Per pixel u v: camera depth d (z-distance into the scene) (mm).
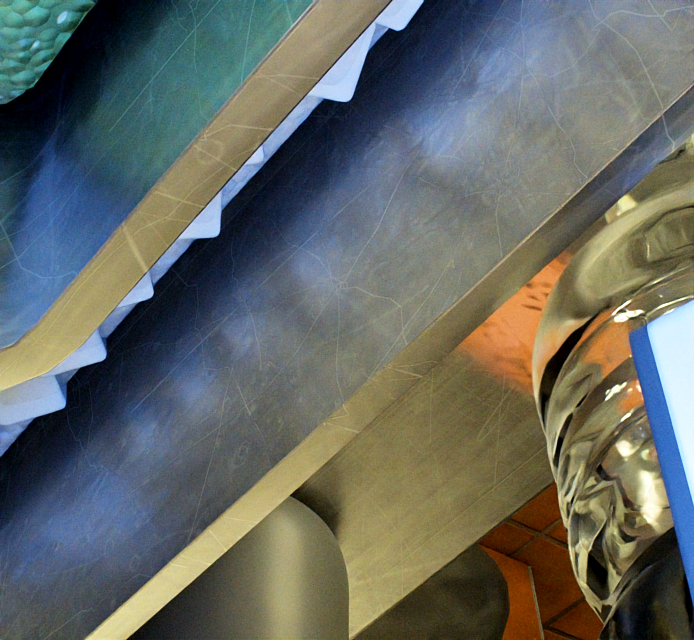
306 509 490
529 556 2016
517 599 1959
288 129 360
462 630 1287
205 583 450
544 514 1953
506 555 2011
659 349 109
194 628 440
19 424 426
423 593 1243
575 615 2127
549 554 2017
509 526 1966
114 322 401
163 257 385
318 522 491
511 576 1983
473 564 1226
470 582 1239
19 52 265
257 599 451
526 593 1981
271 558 464
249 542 464
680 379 105
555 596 2089
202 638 437
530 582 2003
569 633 2159
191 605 445
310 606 463
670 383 106
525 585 1991
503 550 2002
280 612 452
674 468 99
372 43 345
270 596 454
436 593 1245
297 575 466
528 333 451
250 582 454
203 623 441
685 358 107
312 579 470
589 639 2175
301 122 360
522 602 1962
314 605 465
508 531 1973
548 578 2056
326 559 483
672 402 104
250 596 451
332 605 474
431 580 1232
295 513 483
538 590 2075
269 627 446
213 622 441
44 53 269
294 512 483
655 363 108
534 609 1969
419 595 1244
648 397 106
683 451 100
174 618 442
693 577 91
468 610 1267
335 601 478
